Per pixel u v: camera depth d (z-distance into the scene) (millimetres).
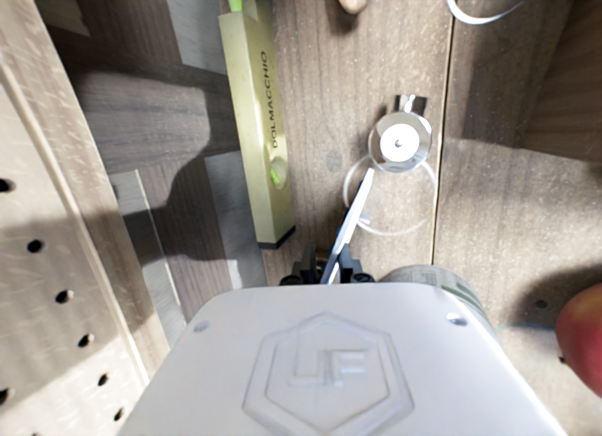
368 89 227
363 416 53
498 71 195
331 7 215
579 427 275
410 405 55
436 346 70
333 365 65
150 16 183
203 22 231
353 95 232
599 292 192
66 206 112
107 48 158
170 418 57
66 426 119
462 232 244
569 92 158
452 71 204
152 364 148
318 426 52
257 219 251
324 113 246
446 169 229
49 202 108
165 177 197
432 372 62
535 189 213
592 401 261
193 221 225
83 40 147
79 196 112
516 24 184
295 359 67
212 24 241
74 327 118
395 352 69
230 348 74
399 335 74
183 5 210
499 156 213
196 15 223
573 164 201
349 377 63
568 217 213
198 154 227
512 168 213
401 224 260
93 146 117
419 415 53
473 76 201
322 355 68
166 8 195
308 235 300
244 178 297
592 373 183
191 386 64
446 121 217
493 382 60
